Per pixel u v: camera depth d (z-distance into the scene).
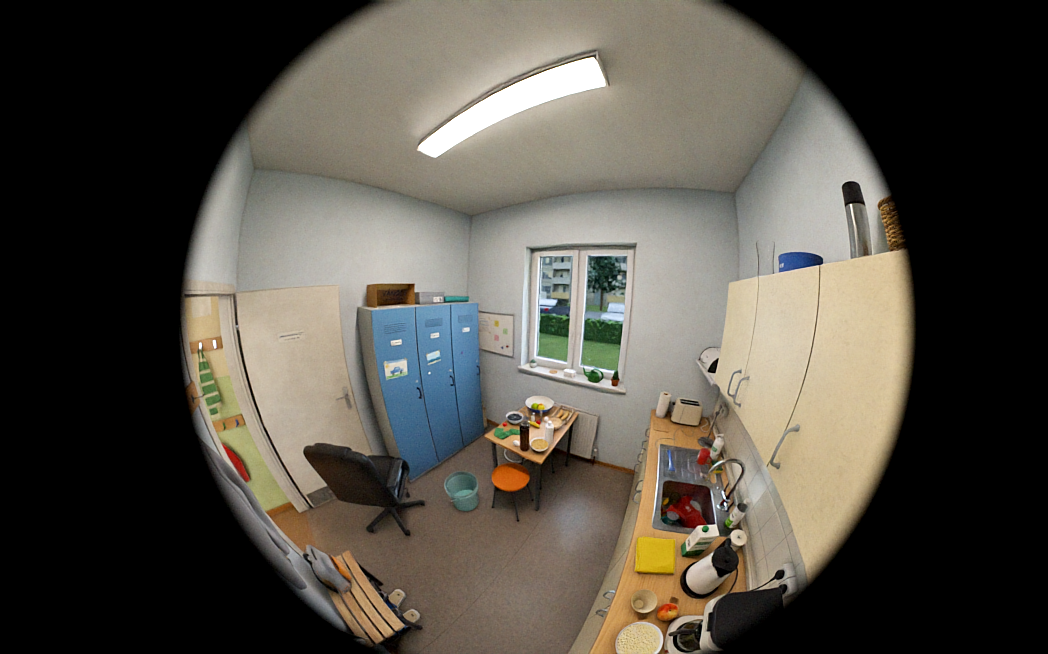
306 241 0.938
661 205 1.541
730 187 1.138
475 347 2.318
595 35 0.304
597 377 2.057
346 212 1.199
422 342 1.694
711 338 1.493
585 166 1.381
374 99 0.460
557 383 2.265
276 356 0.732
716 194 1.278
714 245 1.380
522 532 1.250
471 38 0.301
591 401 2.100
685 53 0.272
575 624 0.464
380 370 1.338
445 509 1.353
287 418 0.759
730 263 1.334
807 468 0.175
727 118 0.521
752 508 0.488
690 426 1.447
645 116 0.736
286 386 0.793
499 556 0.998
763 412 0.449
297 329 0.898
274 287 0.749
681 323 1.612
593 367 2.231
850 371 0.131
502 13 0.204
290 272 0.862
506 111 0.739
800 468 0.197
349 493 0.756
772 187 0.631
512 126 0.934
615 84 0.559
